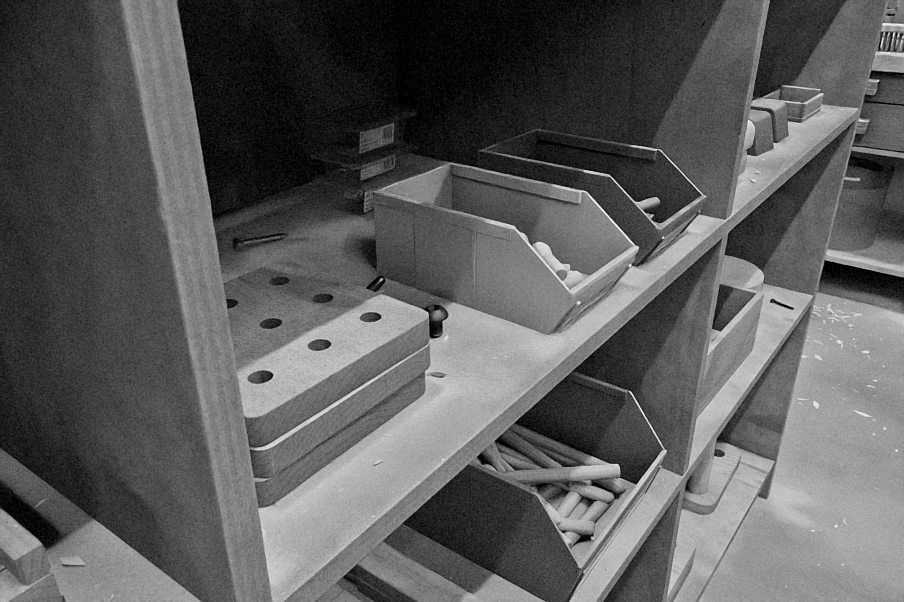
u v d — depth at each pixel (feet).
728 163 2.418
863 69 3.840
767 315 4.182
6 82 0.876
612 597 3.465
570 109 2.685
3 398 1.310
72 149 0.842
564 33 2.594
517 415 1.590
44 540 1.220
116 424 1.055
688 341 2.740
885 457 5.490
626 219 2.123
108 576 1.152
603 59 2.543
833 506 5.035
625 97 2.545
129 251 0.850
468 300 1.929
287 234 2.359
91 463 1.170
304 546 1.203
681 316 2.720
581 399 2.919
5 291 1.121
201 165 0.799
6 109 0.901
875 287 7.989
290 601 1.124
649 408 2.953
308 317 1.498
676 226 2.188
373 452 1.411
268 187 2.716
